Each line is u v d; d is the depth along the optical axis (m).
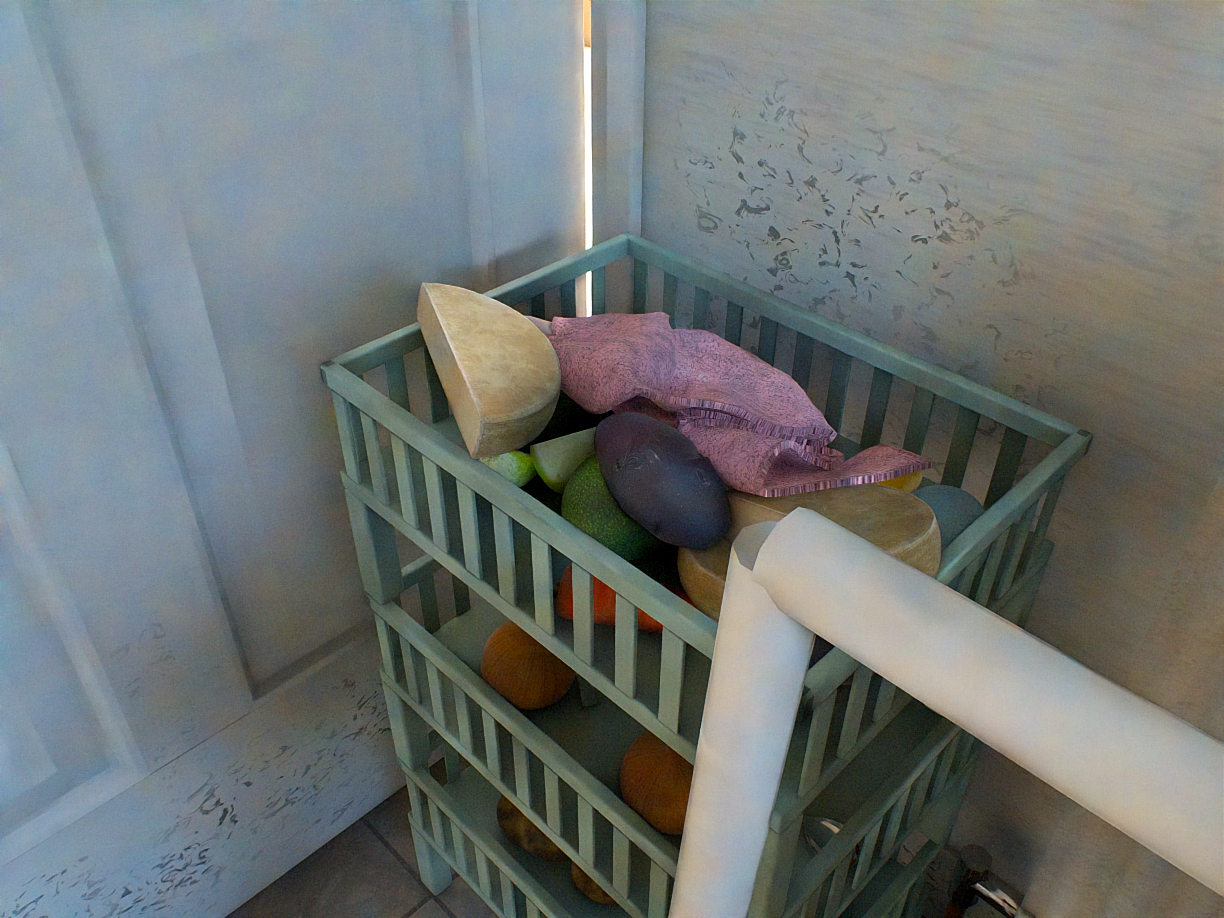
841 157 0.701
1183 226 0.564
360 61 0.692
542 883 0.895
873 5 0.637
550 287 0.762
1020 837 0.863
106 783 0.815
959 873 0.836
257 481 0.785
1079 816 0.712
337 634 0.935
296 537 0.838
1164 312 0.591
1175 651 0.596
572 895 0.886
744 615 0.222
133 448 0.694
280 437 0.782
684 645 0.491
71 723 0.767
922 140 0.652
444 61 0.748
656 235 0.863
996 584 0.621
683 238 0.842
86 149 0.600
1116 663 0.719
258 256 0.702
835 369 0.716
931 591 0.197
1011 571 0.601
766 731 0.237
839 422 0.735
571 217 0.897
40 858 0.791
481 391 0.577
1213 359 0.583
